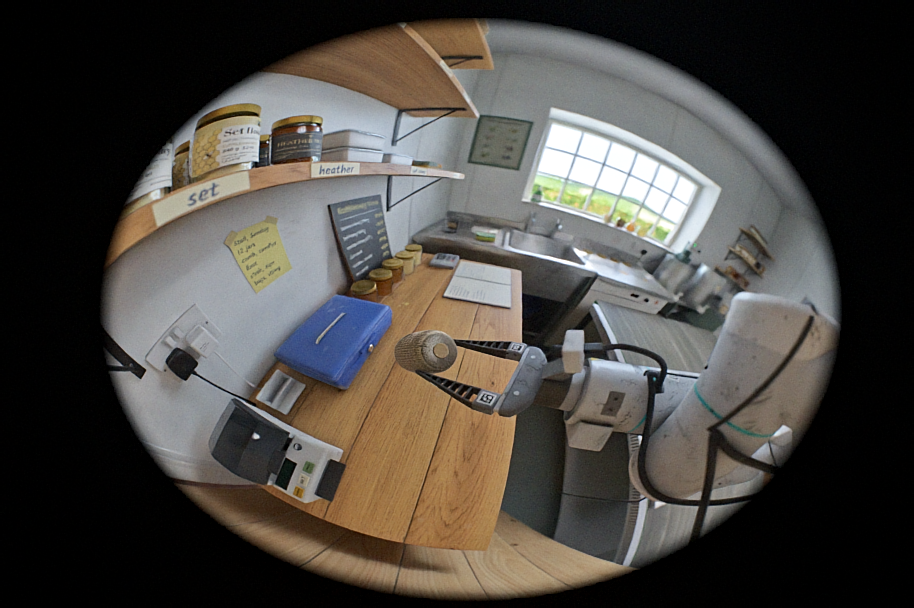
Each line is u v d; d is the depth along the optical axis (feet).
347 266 1.832
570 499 1.506
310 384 1.081
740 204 1.815
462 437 1.008
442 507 0.592
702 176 2.004
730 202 1.993
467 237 3.347
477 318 1.922
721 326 3.395
